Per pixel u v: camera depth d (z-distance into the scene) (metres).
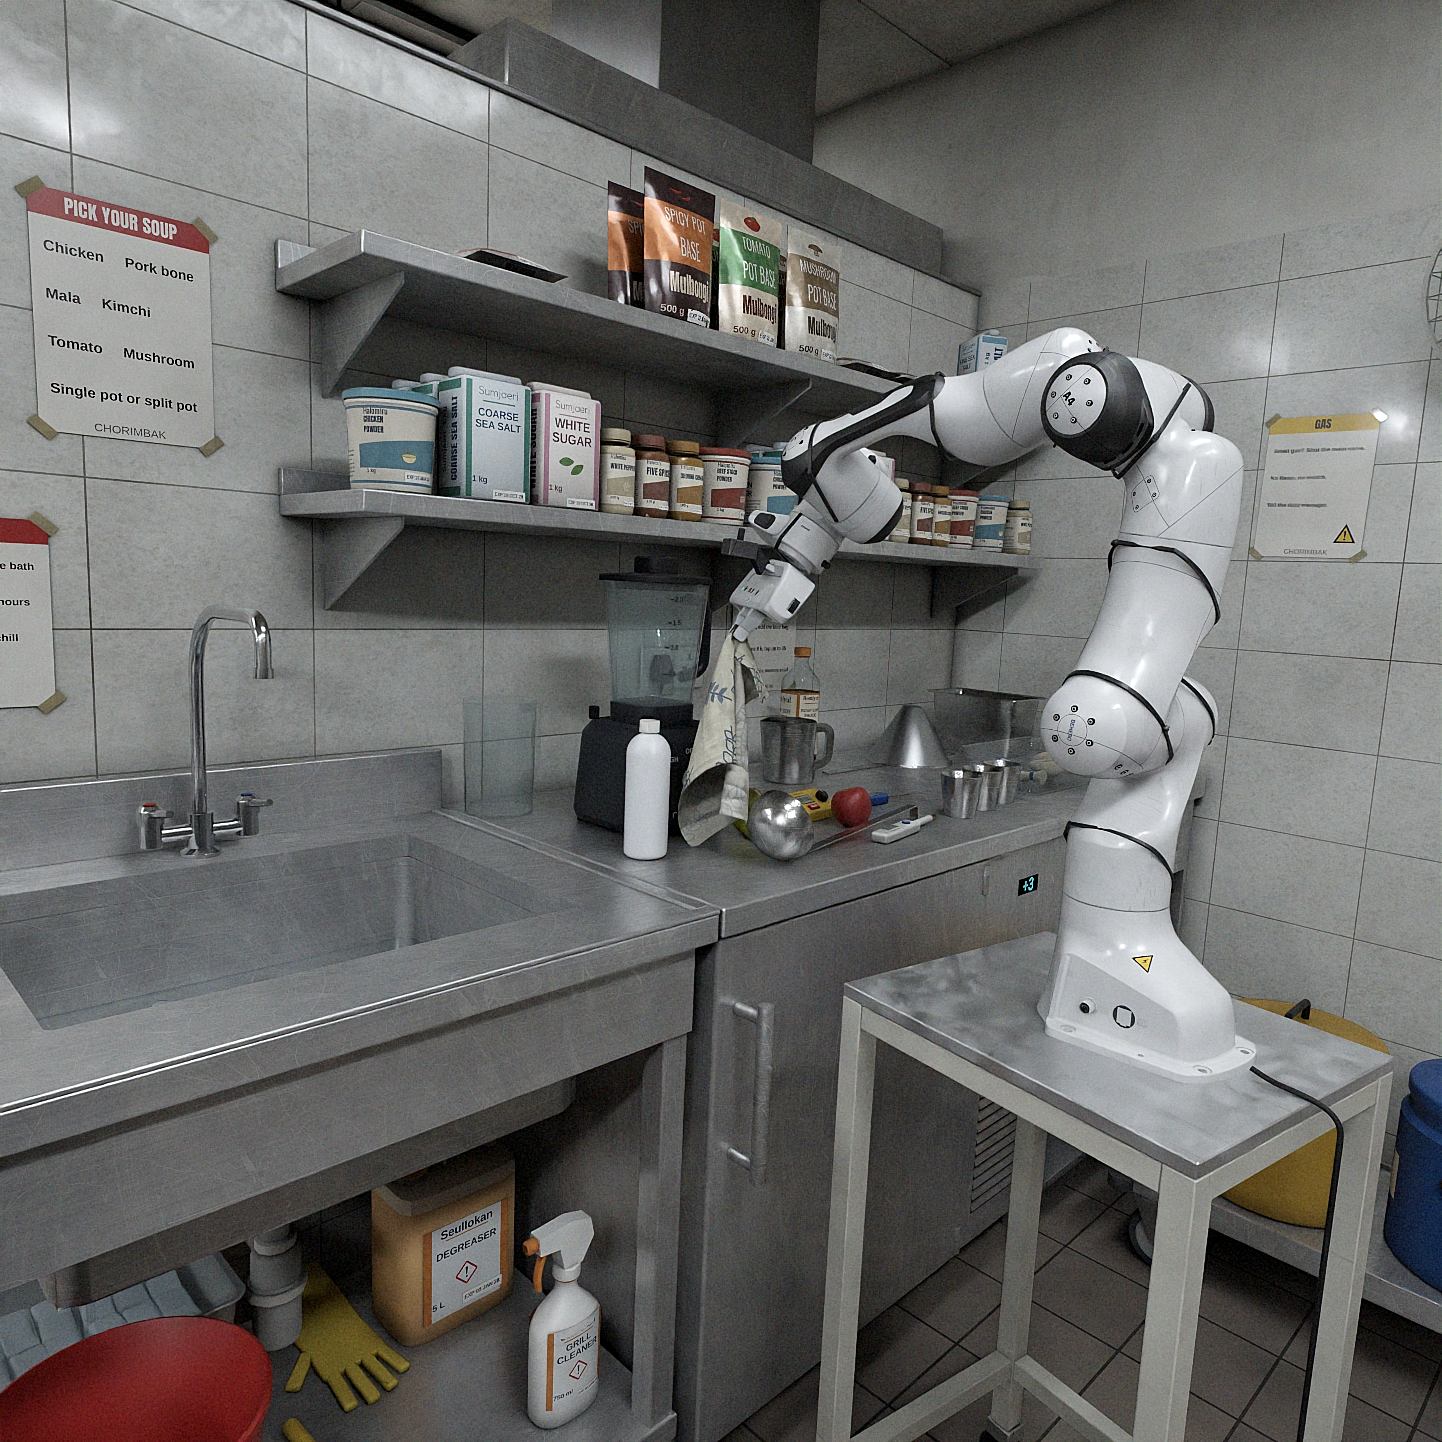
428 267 1.337
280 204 1.460
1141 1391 0.896
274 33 1.426
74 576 1.340
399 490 1.375
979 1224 1.877
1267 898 2.297
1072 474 2.560
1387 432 2.076
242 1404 1.122
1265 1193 1.848
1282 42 2.165
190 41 1.355
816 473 1.308
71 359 1.305
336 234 1.520
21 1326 1.229
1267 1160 0.922
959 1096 1.747
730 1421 1.409
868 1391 1.656
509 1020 1.071
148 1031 0.873
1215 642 2.341
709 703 1.446
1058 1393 1.406
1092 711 0.987
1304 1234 1.812
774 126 2.387
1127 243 2.425
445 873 1.489
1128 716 0.981
